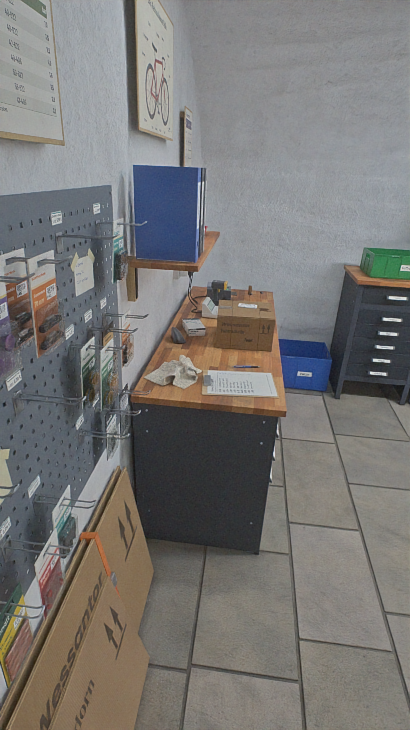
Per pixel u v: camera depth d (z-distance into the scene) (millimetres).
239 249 3500
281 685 1475
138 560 1674
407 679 1507
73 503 1148
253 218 3361
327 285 3535
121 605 1400
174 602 1741
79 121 1051
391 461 2662
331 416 3125
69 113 995
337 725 1372
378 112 2695
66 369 1023
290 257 3461
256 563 1930
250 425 1656
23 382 824
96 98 1132
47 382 927
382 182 3094
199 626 1654
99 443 1325
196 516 1914
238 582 1838
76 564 1236
